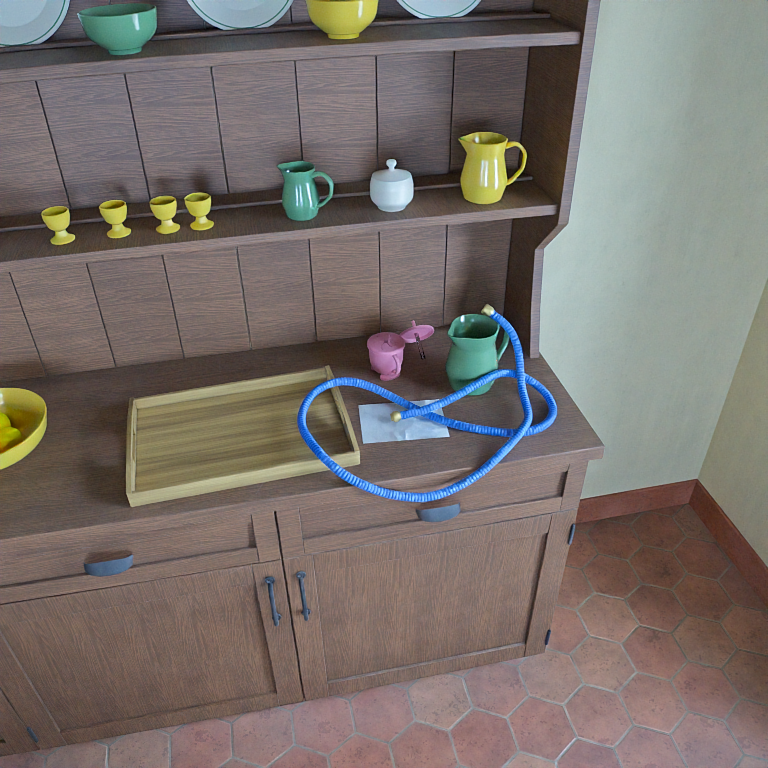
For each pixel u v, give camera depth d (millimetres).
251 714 1868
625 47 1477
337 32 1160
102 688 1615
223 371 1649
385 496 1340
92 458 1414
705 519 2360
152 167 1414
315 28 1247
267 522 1386
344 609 1617
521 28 1232
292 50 1135
